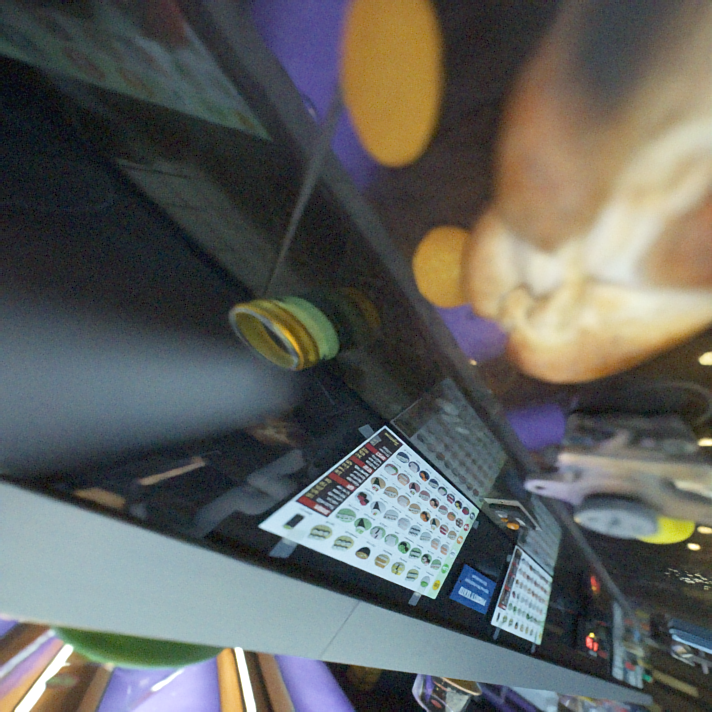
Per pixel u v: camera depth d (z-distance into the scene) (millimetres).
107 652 163
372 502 318
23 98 167
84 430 168
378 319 205
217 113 133
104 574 155
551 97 59
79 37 130
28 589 136
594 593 710
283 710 2273
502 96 93
